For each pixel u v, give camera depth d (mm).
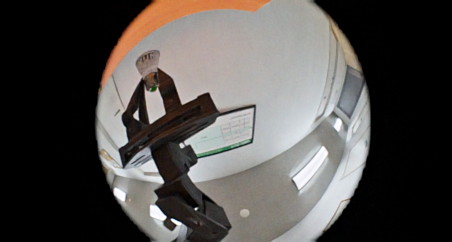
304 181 819
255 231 476
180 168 64
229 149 779
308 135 1529
